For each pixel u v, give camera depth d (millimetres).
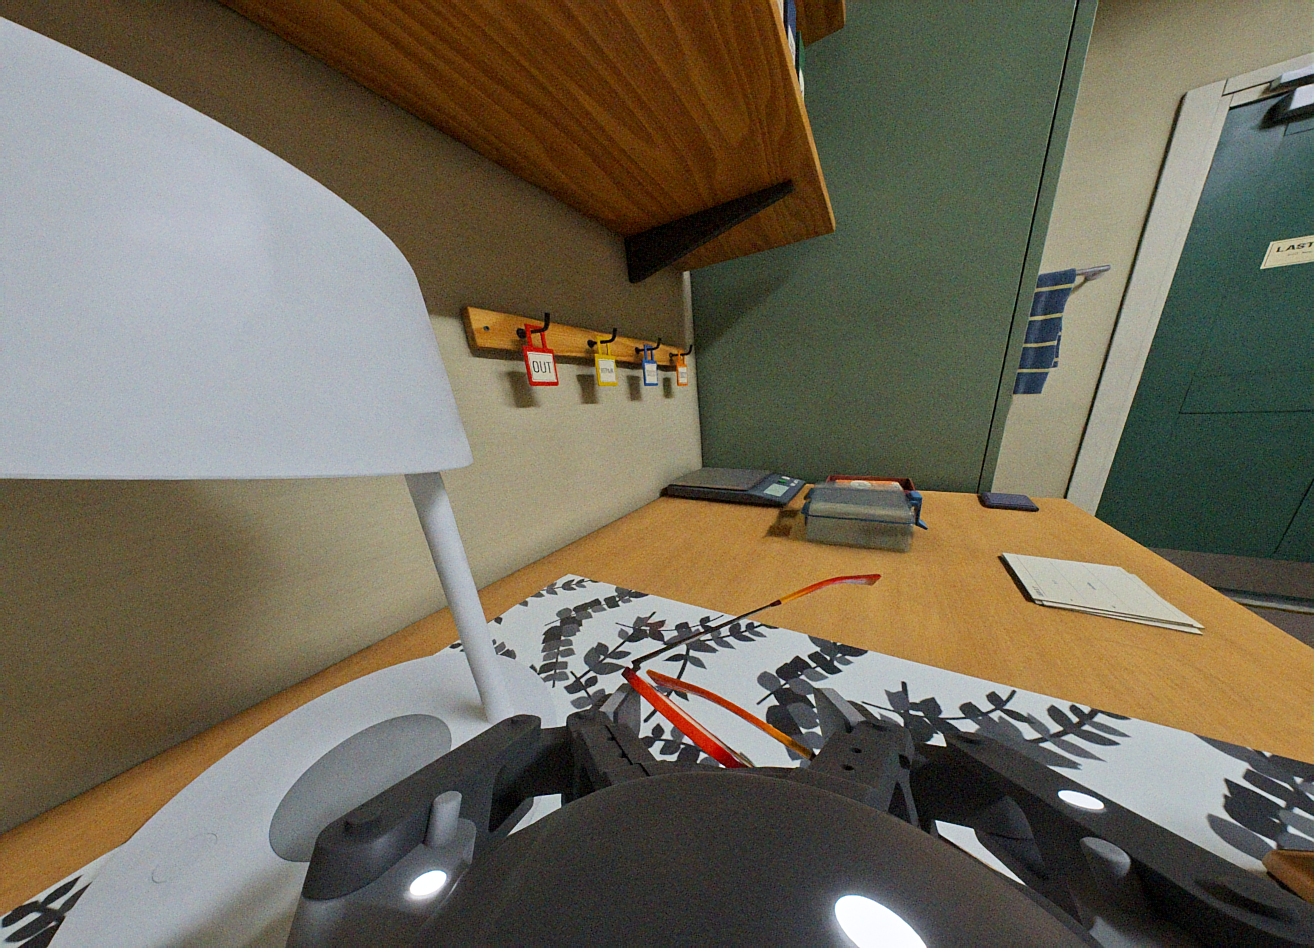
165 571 223
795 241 629
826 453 761
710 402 851
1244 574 1322
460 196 355
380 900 54
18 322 59
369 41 249
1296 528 1230
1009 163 508
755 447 834
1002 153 508
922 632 287
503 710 212
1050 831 64
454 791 71
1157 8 1037
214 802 178
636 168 404
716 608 338
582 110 320
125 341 67
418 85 285
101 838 179
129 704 215
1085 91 1142
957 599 328
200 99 219
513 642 307
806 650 274
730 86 305
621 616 334
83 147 67
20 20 173
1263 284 1107
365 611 315
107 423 64
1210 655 246
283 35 242
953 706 219
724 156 394
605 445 579
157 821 171
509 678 249
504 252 400
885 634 288
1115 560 377
